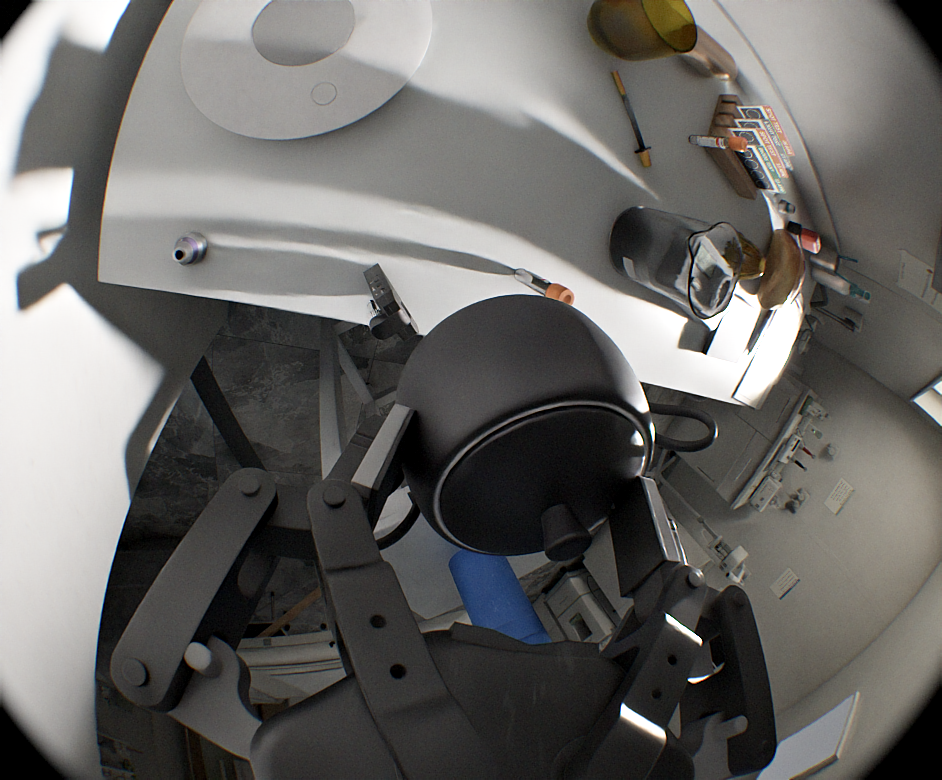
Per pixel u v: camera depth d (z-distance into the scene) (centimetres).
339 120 19.5
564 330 10.5
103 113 12.9
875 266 40.6
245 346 109.0
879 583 77.1
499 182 27.4
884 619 59.2
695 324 46.0
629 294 38.4
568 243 32.5
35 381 13.6
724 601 6.5
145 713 141.9
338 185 23.3
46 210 11.0
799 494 155.1
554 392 8.9
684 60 24.7
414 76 20.7
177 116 15.4
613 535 10.9
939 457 59.0
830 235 46.8
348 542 6.3
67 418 19.1
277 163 20.8
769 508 176.9
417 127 23.0
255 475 6.8
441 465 9.6
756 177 31.7
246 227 22.2
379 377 134.0
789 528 158.2
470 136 24.6
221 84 14.8
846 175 27.4
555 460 9.3
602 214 32.1
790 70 18.5
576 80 24.2
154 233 19.0
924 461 71.0
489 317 11.3
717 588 194.5
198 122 16.5
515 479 9.4
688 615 6.1
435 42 19.5
